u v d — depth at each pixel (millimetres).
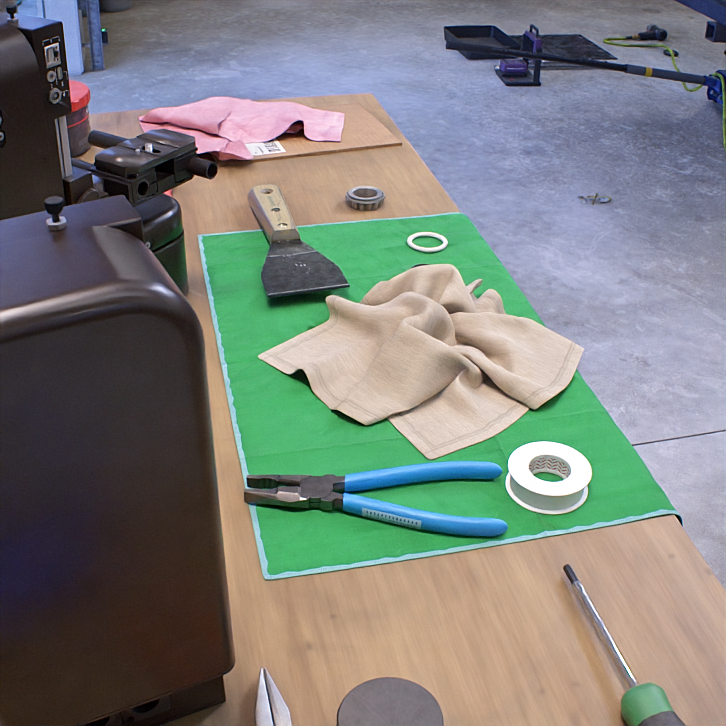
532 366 789
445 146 3712
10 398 336
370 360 807
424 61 4688
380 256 977
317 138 1240
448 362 766
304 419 751
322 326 861
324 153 1208
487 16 5530
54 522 372
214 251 982
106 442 366
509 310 892
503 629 579
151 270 362
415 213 1066
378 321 813
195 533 410
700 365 2468
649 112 4153
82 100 1174
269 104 1311
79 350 341
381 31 5167
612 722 520
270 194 1048
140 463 378
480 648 566
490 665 555
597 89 4400
